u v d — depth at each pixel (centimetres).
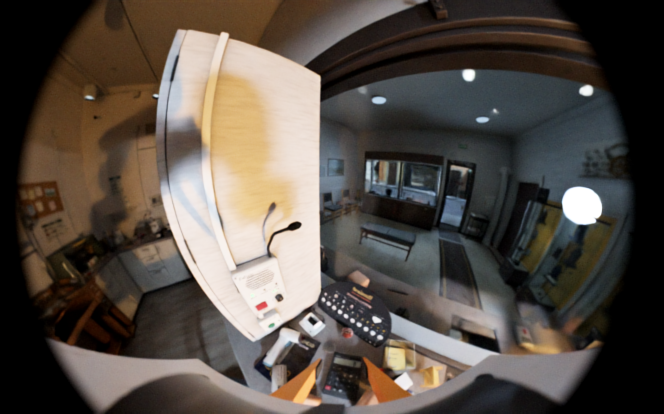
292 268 37.5
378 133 406.4
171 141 10.3
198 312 81.2
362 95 186.1
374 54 17.2
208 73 10.1
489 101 65.4
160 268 80.9
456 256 182.5
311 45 28.0
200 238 17.3
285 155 28.6
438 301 41.6
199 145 14.4
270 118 23.0
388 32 11.4
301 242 38.4
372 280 67.1
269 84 19.6
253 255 27.1
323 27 21.4
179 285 102.6
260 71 16.8
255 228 26.7
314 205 39.3
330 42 23.0
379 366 21.5
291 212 33.6
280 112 24.2
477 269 129.1
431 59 12.8
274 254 31.8
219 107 14.6
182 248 14.4
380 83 138.6
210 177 16.6
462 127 182.7
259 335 30.0
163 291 78.0
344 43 19.1
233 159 20.1
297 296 41.9
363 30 14.2
